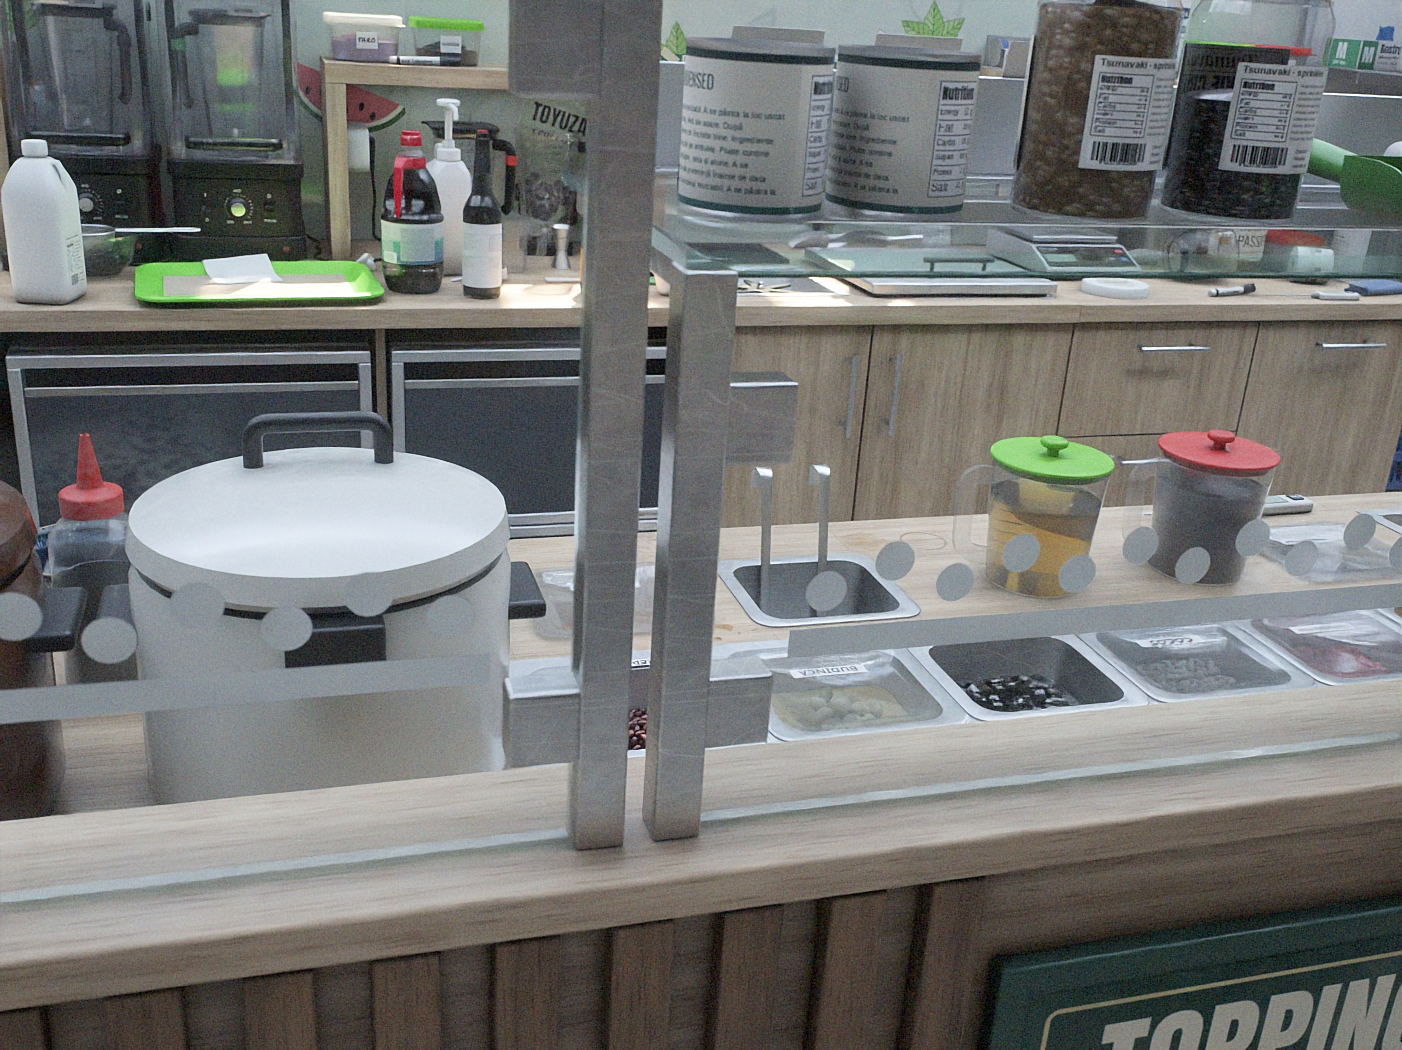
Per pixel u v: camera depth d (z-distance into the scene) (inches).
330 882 25.72
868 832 28.33
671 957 27.33
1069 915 31.09
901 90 26.89
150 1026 24.49
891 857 27.91
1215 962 32.14
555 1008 26.95
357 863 26.31
